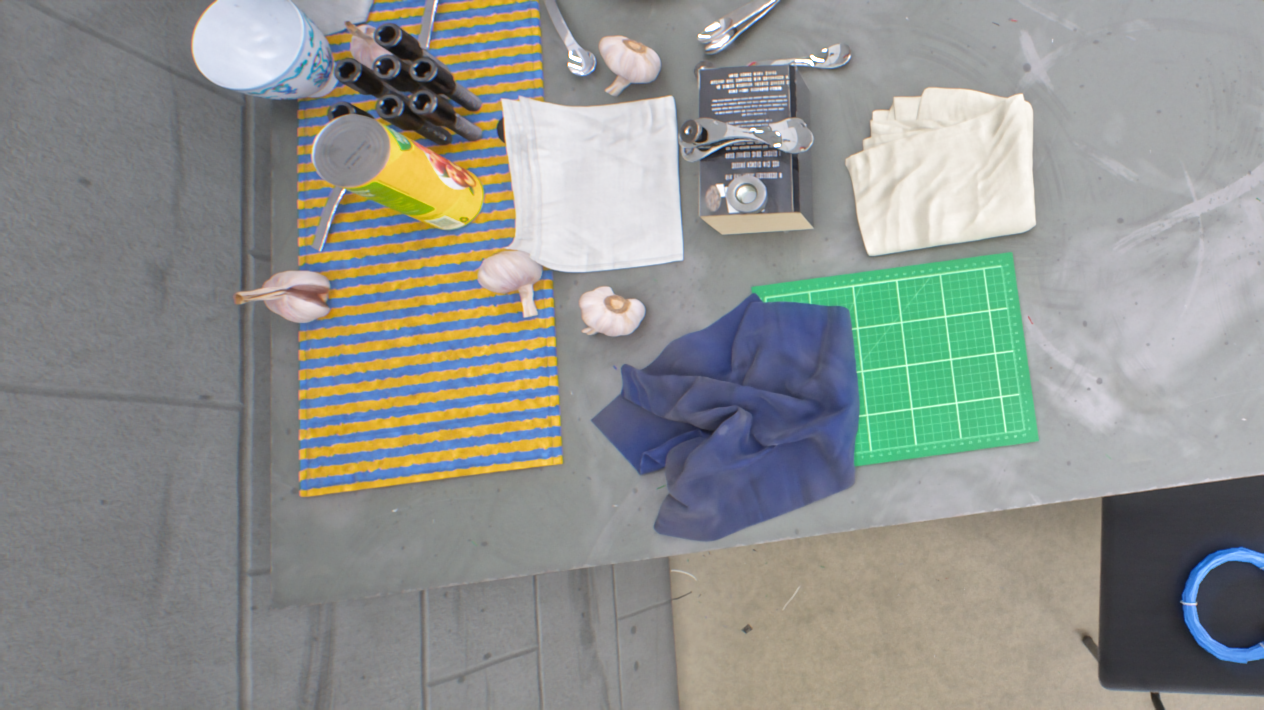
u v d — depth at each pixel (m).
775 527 0.630
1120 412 0.641
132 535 0.600
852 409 0.617
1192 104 0.679
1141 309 0.653
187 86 0.689
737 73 0.636
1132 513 1.005
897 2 0.695
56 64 0.593
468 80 0.684
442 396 0.644
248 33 0.655
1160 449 0.636
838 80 0.685
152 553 0.612
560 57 0.690
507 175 0.671
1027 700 1.421
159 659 0.606
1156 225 0.663
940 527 1.467
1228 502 1.006
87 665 0.561
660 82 0.686
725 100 0.633
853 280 0.656
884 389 0.642
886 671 1.430
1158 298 0.654
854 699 1.423
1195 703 1.417
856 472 0.635
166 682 0.609
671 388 0.625
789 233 0.665
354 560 0.629
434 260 0.660
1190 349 0.648
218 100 0.716
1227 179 0.669
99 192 0.610
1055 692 1.422
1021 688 1.424
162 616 0.613
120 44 0.640
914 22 0.692
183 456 0.644
